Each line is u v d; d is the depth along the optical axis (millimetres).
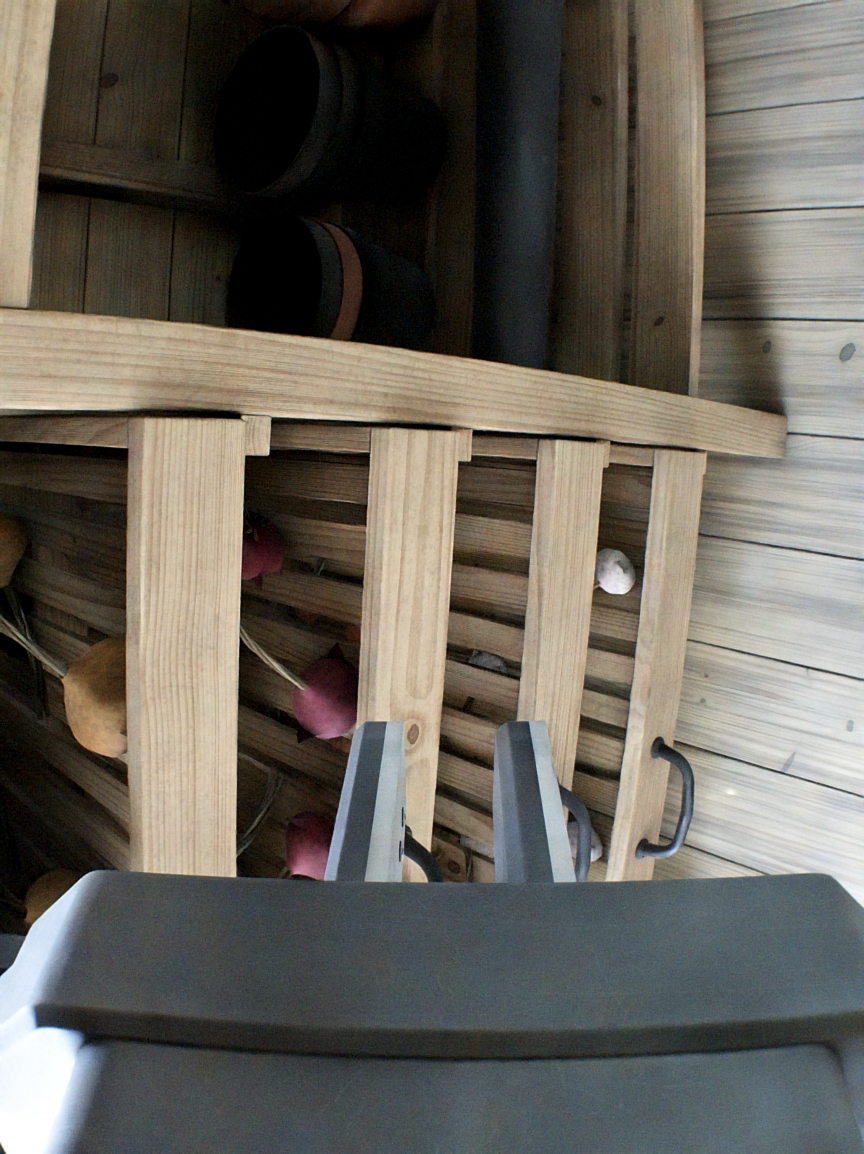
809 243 860
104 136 1023
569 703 709
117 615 585
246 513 695
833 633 893
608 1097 81
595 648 885
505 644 762
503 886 105
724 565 985
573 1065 85
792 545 920
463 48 950
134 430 447
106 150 960
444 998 91
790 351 896
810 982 87
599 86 826
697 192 769
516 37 734
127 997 92
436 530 580
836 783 899
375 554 561
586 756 902
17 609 691
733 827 998
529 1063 85
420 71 1004
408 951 97
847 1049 83
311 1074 86
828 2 788
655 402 734
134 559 457
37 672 691
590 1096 81
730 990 88
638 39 782
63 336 411
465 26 943
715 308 956
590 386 672
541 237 780
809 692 918
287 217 944
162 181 1014
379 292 943
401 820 161
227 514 479
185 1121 81
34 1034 92
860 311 829
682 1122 77
